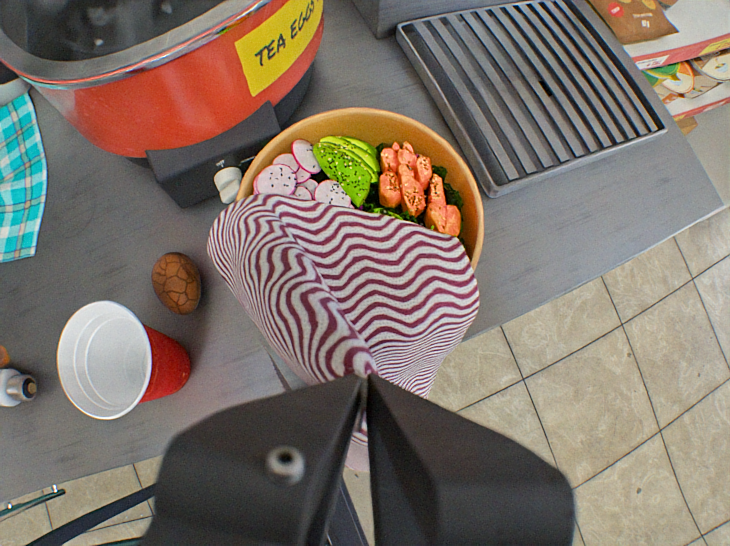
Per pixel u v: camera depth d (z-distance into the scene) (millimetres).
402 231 300
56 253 377
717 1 571
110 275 372
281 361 354
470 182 314
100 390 271
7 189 381
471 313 303
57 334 356
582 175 402
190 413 341
